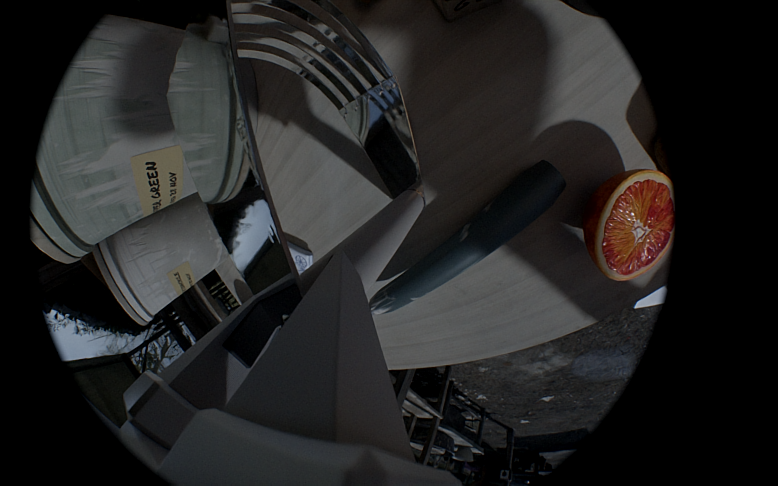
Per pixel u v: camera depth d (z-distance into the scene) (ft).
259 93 0.655
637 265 0.169
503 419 3.750
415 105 0.433
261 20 0.221
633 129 0.173
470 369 3.692
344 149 0.576
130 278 0.673
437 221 0.517
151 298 0.792
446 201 0.486
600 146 0.237
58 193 0.177
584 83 0.212
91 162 0.236
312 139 0.618
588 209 0.247
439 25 0.321
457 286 0.552
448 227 0.507
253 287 0.181
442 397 3.243
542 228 0.373
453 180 0.458
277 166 0.743
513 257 0.436
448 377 3.692
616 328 1.619
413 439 3.061
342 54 0.459
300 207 0.760
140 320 0.727
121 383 3.003
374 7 0.362
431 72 0.381
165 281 0.874
